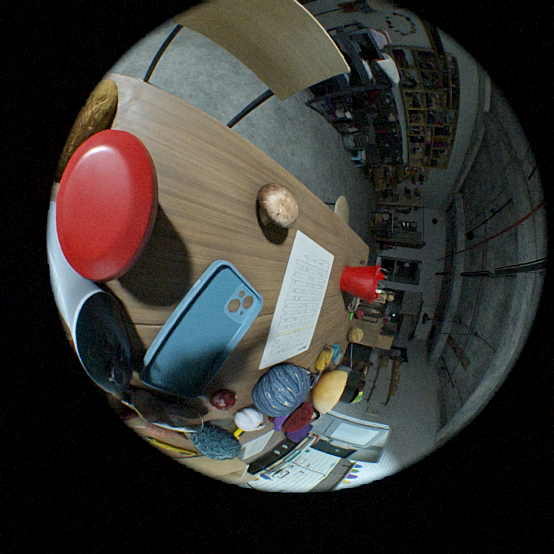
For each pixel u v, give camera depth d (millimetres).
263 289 175
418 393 1606
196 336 103
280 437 246
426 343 4155
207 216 115
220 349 122
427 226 5587
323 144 1774
